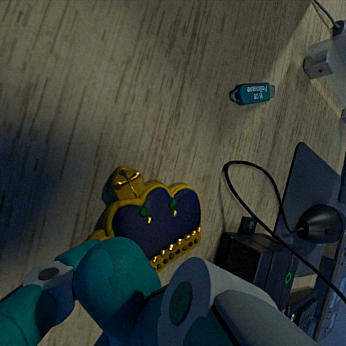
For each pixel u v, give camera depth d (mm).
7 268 85
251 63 160
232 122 155
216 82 141
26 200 86
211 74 137
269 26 168
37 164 87
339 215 239
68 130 93
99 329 113
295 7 189
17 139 82
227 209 164
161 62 115
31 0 77
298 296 249
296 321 230
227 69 145
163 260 124
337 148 296
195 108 133
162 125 121
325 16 230
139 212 109
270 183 196
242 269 137
